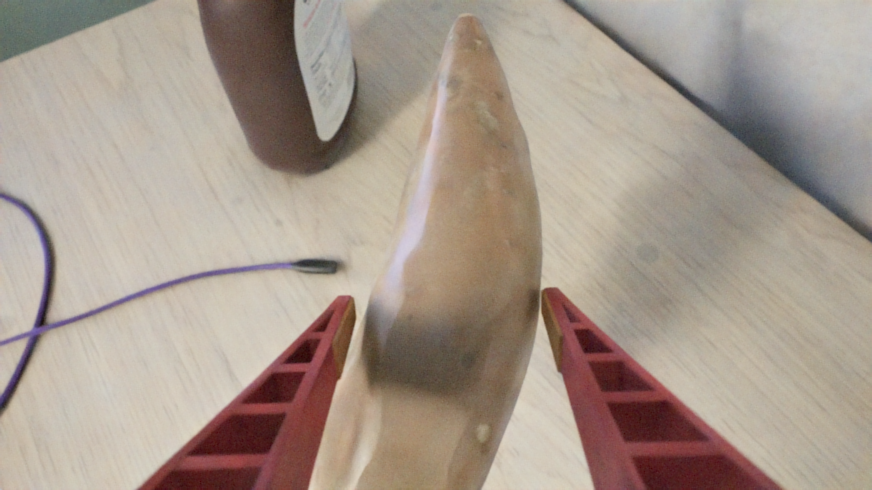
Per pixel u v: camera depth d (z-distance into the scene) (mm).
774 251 340
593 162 375
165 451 290
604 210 357
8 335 323
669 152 378
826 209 354
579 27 440
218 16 261
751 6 349
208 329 322
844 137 343
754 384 301
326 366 134
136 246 350
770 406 295
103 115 404
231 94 299
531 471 282
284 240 350
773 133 383
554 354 146
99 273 341
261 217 359
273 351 315
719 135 384
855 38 309
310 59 295
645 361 308
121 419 298
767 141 390
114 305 328
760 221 350
